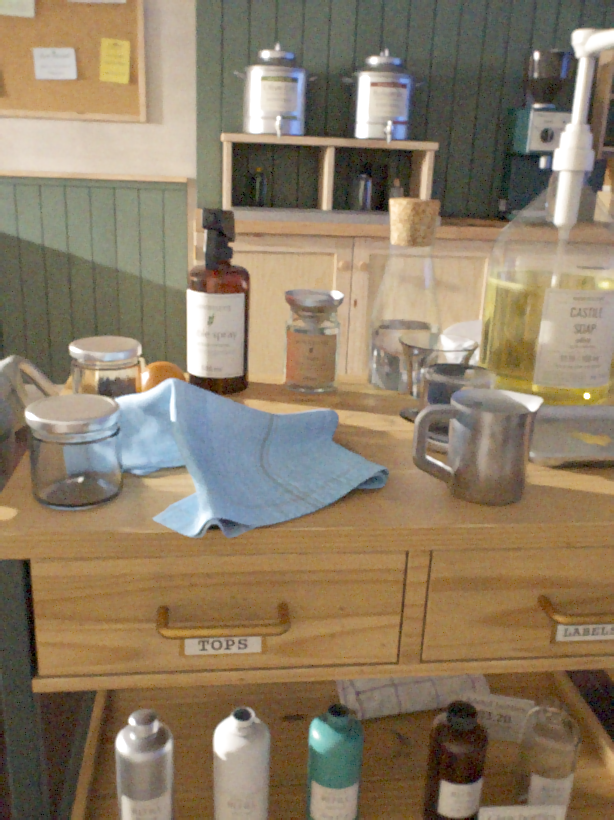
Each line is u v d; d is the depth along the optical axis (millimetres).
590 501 694
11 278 3204
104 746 937
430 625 671
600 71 3170
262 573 637
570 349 896
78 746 962
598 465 769
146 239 3218
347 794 791
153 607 635
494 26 3095
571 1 3099
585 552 667
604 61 3138
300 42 3030
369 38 3055
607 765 938
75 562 614
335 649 668
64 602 624
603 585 679
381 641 671
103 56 2982
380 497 685
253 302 2846
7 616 620
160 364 877
